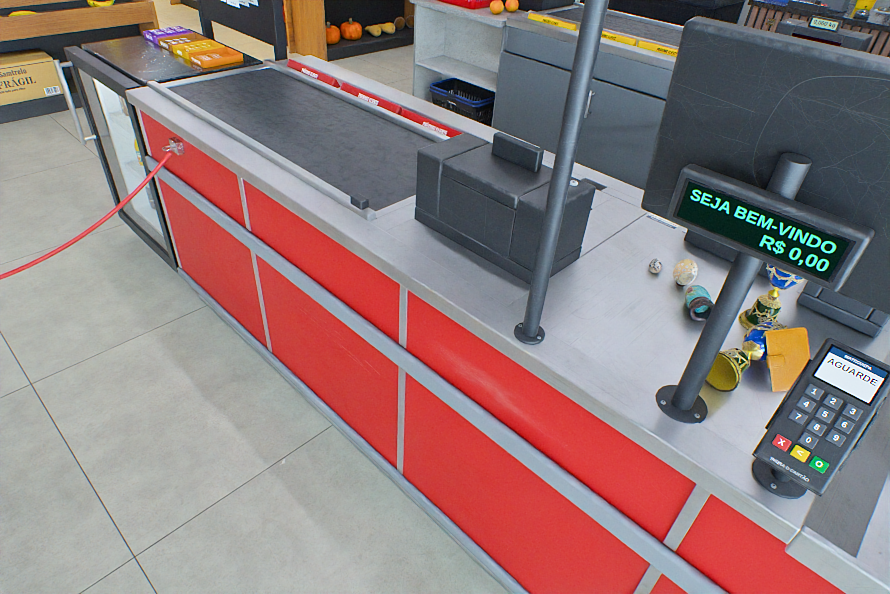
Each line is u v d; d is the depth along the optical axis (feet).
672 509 2.982
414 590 4.939
